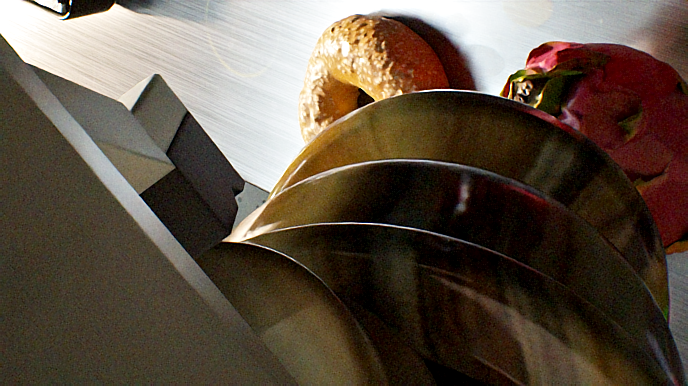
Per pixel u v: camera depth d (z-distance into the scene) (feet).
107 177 0.190
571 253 0.479
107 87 2.193
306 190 0.532
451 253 0.411
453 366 0.415
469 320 0.406
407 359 0.366
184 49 2.001
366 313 0.378
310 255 0.420
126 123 0.295
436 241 0.419
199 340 0.179
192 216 0.315
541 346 0.401
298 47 1.801
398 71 1.562
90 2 2.017
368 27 1.602
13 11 2.362
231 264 0.347
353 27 1.618
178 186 0.313
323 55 1.661
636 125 1.127
